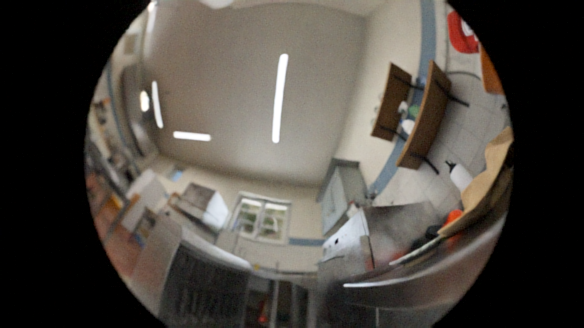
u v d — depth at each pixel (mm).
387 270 148
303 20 1029
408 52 433
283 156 2545
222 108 1968
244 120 2120
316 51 1379
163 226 359
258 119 2107
